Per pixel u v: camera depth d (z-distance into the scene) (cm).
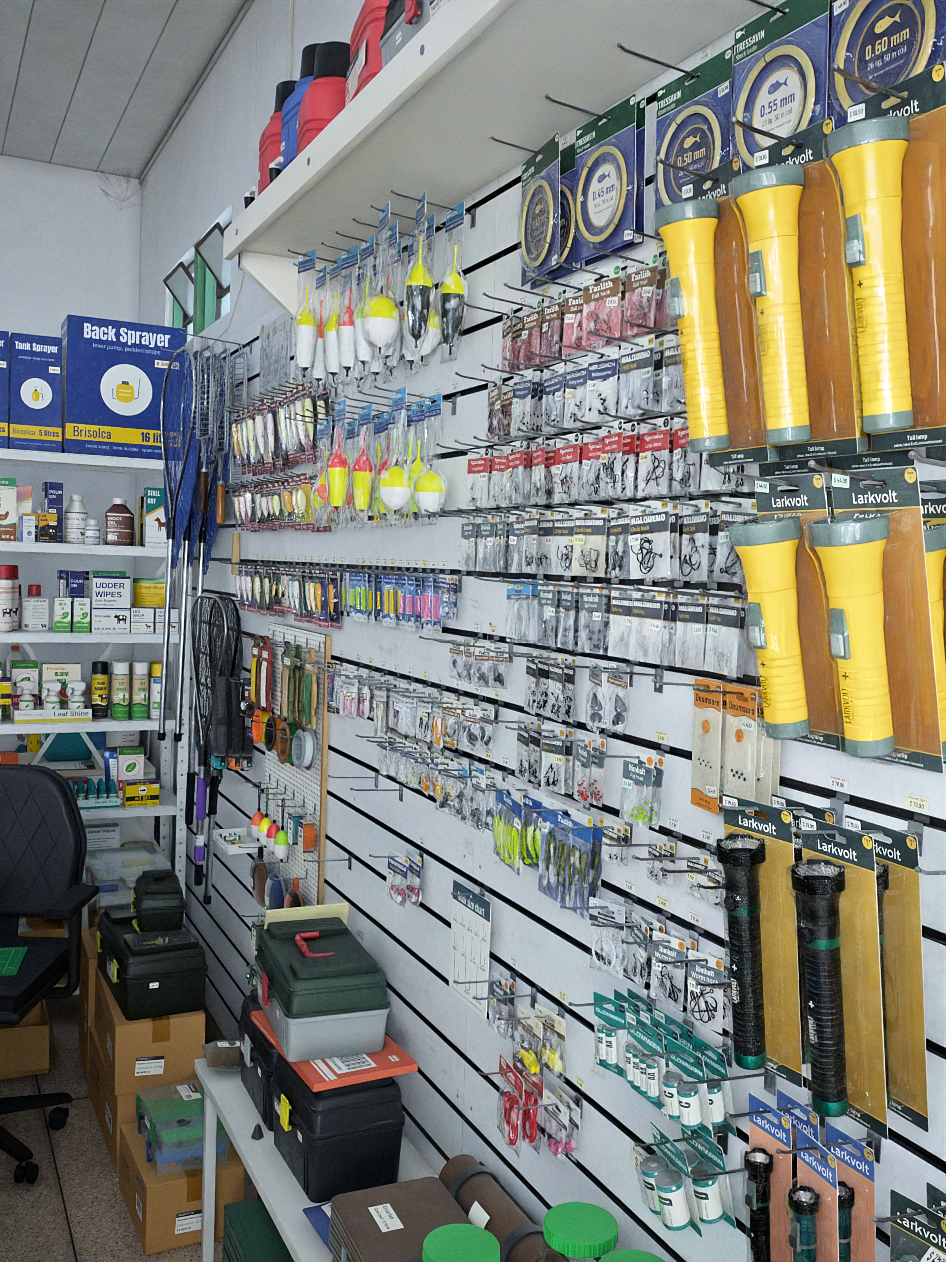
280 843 291.8
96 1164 309.9
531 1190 184.0
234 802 357.1
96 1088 334.8
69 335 382.8
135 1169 280.8
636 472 155.6
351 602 253.7
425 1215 177.9
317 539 284.0
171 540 365.1
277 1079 221.9
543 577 182.6
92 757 457.7
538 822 177.8
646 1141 154.8
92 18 368.3
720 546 136.0
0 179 500.4
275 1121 223.3
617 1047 150.6
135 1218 280.7
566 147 172.2
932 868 111.4
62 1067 367.1
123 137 473.2
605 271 158.5
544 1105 167.7
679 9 135.0
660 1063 141.1
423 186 202.0
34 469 515.5
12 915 334.2
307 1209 199.3
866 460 118.2
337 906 254.7
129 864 417.8
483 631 200.3
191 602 414.8
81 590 397.5
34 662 396.9
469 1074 204.5
